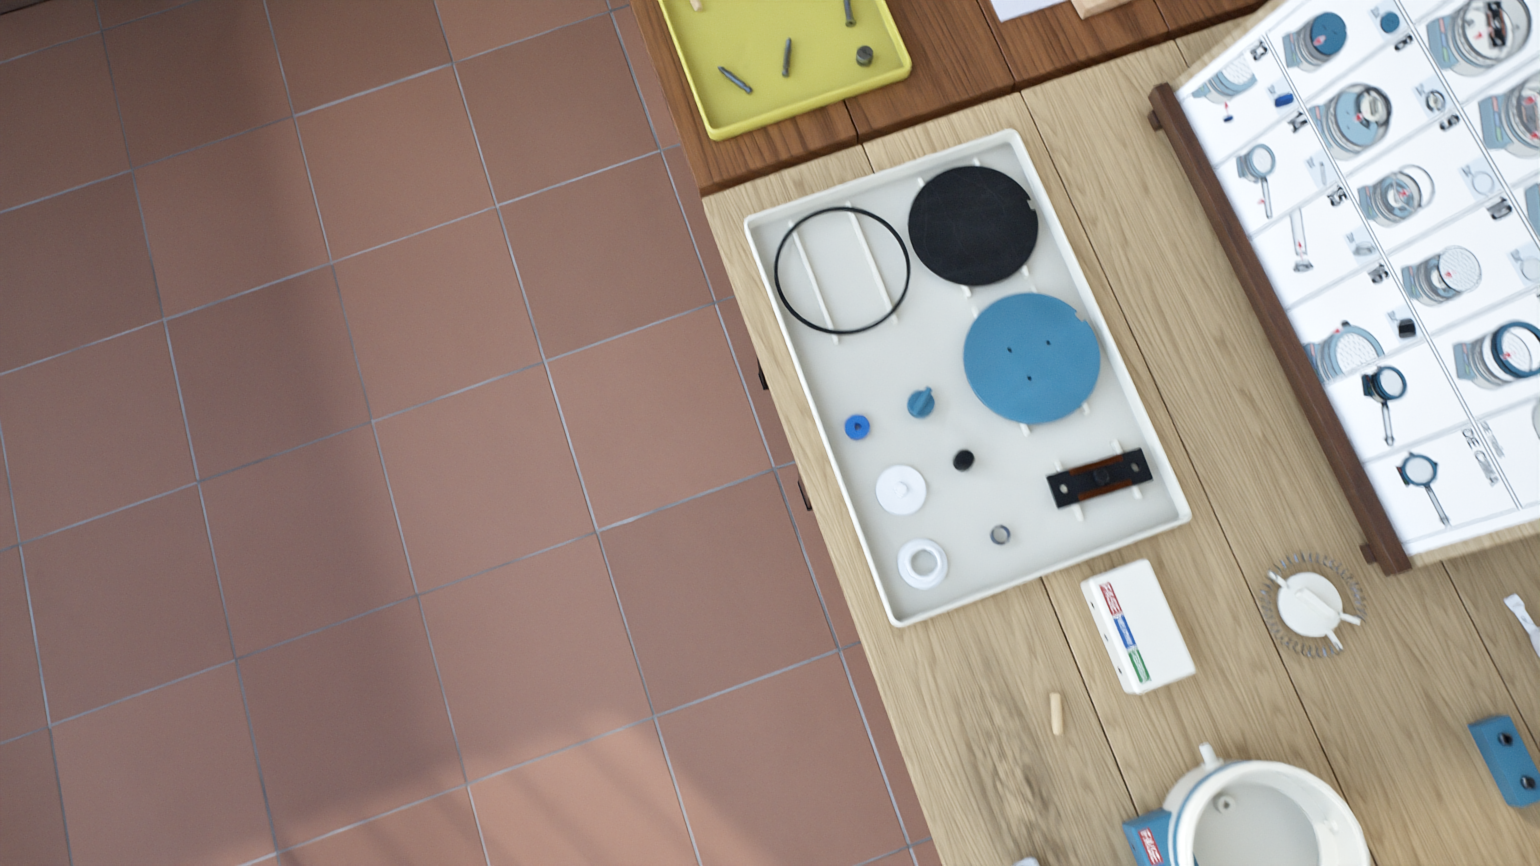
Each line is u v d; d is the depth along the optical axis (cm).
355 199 179.7
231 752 158.2
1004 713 78.9
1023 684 79.3
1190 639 79.7
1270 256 83.6
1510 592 79.7
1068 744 78.2
